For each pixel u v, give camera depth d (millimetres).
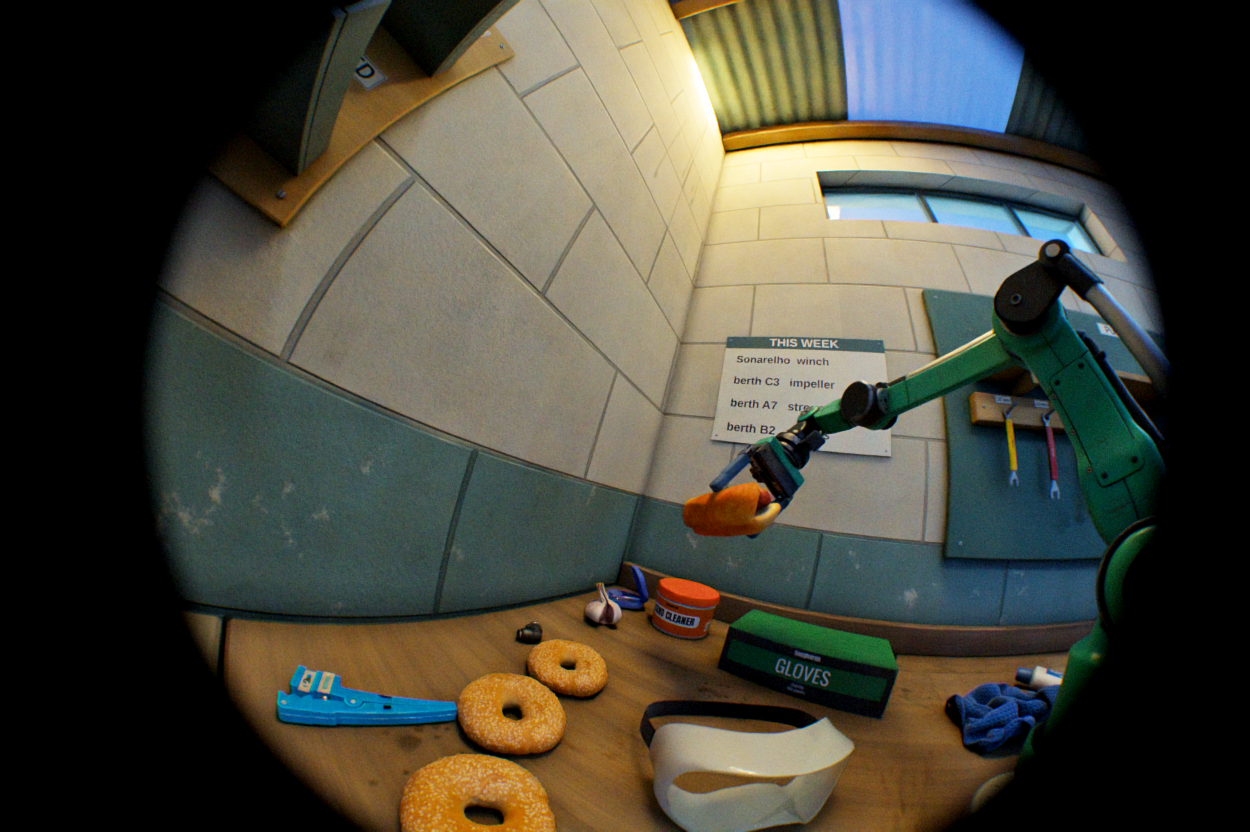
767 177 1024
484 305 304
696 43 743
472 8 91
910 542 431
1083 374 72
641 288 622
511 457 362
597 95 389
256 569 93
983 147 604
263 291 102
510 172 292
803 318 718
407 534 233
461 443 295
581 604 450
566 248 409
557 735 136
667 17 550
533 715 145
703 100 914
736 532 308
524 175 312
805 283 754
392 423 222
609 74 399
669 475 708
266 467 115
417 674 150
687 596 418
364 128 123
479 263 288
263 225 87
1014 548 299
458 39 117
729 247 930
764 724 194
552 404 424
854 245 731
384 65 104
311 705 56
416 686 136
